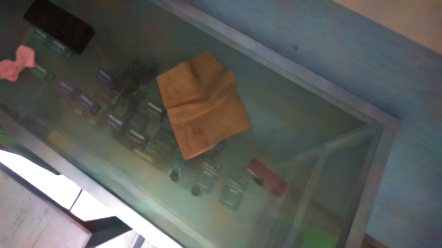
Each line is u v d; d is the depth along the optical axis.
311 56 0.463
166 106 0.475
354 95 0.475
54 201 0.450
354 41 0.387
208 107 0.460
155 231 0.415
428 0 0.289
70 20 0.506
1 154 1.427
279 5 0.412
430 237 0.804
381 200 0.790
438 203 0.618
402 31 0.333
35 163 0.631
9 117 0.475
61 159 0.450
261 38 0.500
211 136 0.444
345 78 0.458
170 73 0.479
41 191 0.457
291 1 0.393
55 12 0.512
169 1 0.541
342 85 0.477
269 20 0.450
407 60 0.362
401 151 0.536
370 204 0.421
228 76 0.457
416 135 0.473
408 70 0.374
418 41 0.332
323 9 0.373
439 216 0.666
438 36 0.313
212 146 0.449
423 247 0.904
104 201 0.429
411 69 0.370
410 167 0.564
